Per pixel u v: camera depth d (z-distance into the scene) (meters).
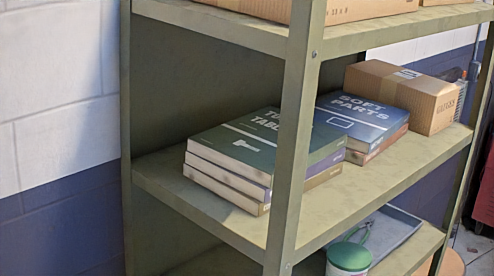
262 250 0.935
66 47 0.981
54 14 0.936
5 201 0.986
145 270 1.348
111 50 1.062
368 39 0.880
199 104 1.295
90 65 1.036
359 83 1.560
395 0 1.013
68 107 1.031
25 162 0.995
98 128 1.104
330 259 1.354
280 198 0.867
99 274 1.242
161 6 0.953
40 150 1.013
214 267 1.444
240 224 0.997
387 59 1.954
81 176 1.111
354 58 1.759
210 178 1.087
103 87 1.079
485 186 3.209
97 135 1.108
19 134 0.965
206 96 1.303
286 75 0.792
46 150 1.024
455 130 1.514
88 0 0.980
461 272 2.013
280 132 0.830
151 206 1.289
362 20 0.945
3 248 1.013
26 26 0.901
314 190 1.134
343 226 1.050
